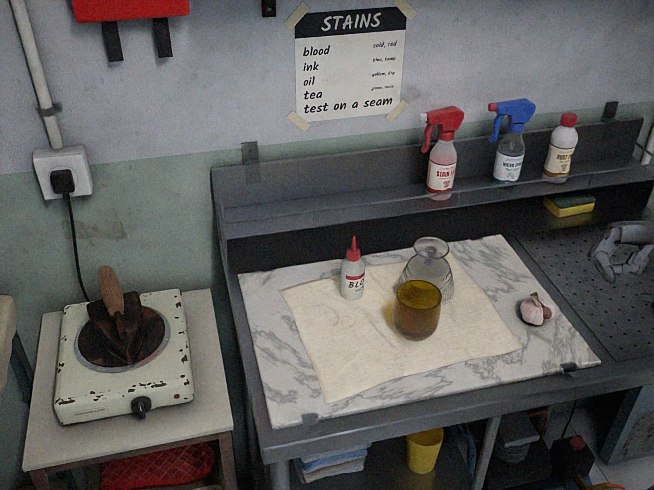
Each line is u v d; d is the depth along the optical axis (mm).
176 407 1166
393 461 1320
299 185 1330
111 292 1108
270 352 1097
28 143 1163
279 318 1163
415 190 1376
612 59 1361
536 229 1405
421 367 1072
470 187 1387
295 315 1168
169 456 1554
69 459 1083
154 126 1201
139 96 1161
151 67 1136
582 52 1333
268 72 1193
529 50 1299
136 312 1189
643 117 1474
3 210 1228
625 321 1176
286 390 1032
